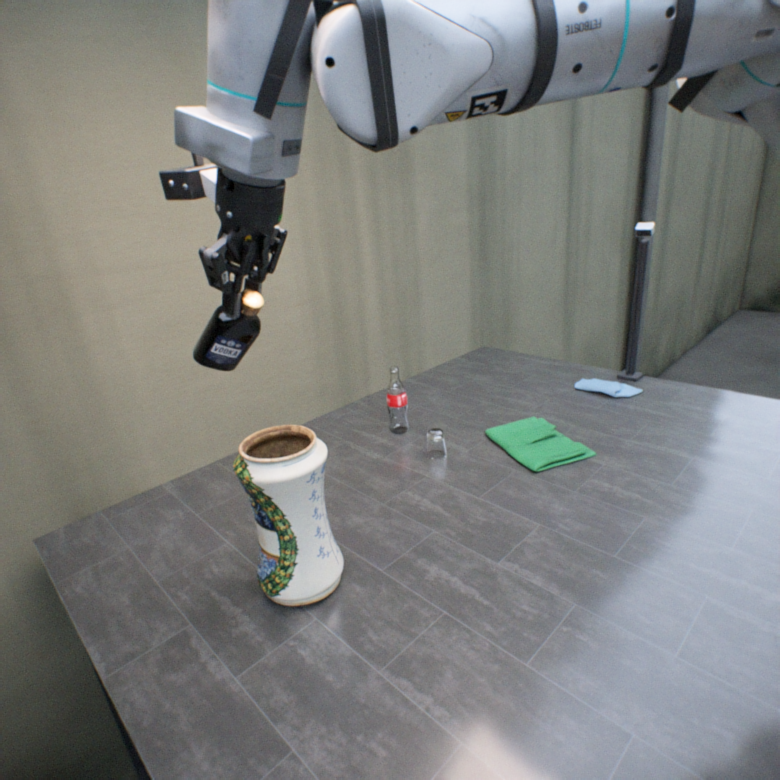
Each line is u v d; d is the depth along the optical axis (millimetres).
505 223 1990
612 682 611
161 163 1059
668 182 3161
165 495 1107
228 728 597
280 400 1406
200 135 474
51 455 1028
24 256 926
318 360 1472
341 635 714
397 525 943
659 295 3483
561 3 364
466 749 552
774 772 501
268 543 742
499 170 1891
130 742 1180
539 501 976
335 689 634
